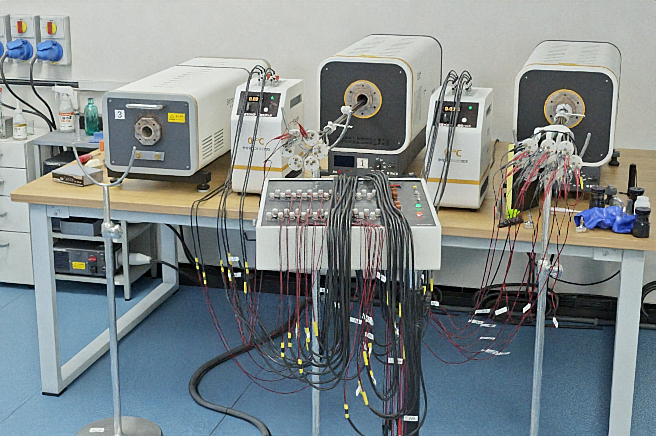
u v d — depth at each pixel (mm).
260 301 5271
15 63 5477
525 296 5107
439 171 3812
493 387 4382
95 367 4552
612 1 4722
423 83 4233
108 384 4399
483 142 3814
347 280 2900
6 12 5418
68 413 4159
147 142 3997
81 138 5199
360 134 4074
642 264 3608
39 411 4174
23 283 5394
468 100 3790
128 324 4868
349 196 3104
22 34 5359
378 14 4978
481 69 4930
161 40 5261
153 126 3975
